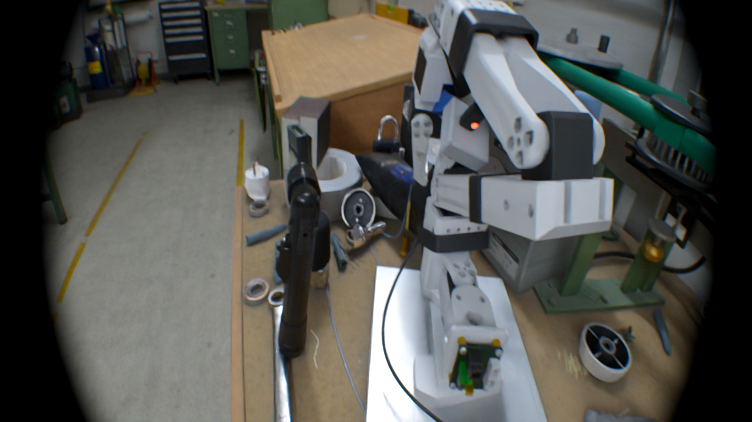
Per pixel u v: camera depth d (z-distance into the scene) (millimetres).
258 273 377
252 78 4644
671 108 163
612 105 218
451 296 248
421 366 267
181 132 2972
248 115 3412
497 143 378
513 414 252
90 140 2755
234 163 2538
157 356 1205
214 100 3769
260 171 494
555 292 375
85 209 1908
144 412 1023
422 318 326
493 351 213
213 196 2148
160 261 1625
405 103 547
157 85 4245
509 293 379
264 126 2064
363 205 454
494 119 172
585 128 147
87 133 2885
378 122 636
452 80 263
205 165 2483
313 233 247
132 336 1255
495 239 401
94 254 1600
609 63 274
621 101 209
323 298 355
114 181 2207
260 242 420
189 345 1267
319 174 541
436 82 264
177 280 1536
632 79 293
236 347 298
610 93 220
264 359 292
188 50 4121
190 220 1923
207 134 2961
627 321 348
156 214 1940
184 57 4109
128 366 1147
